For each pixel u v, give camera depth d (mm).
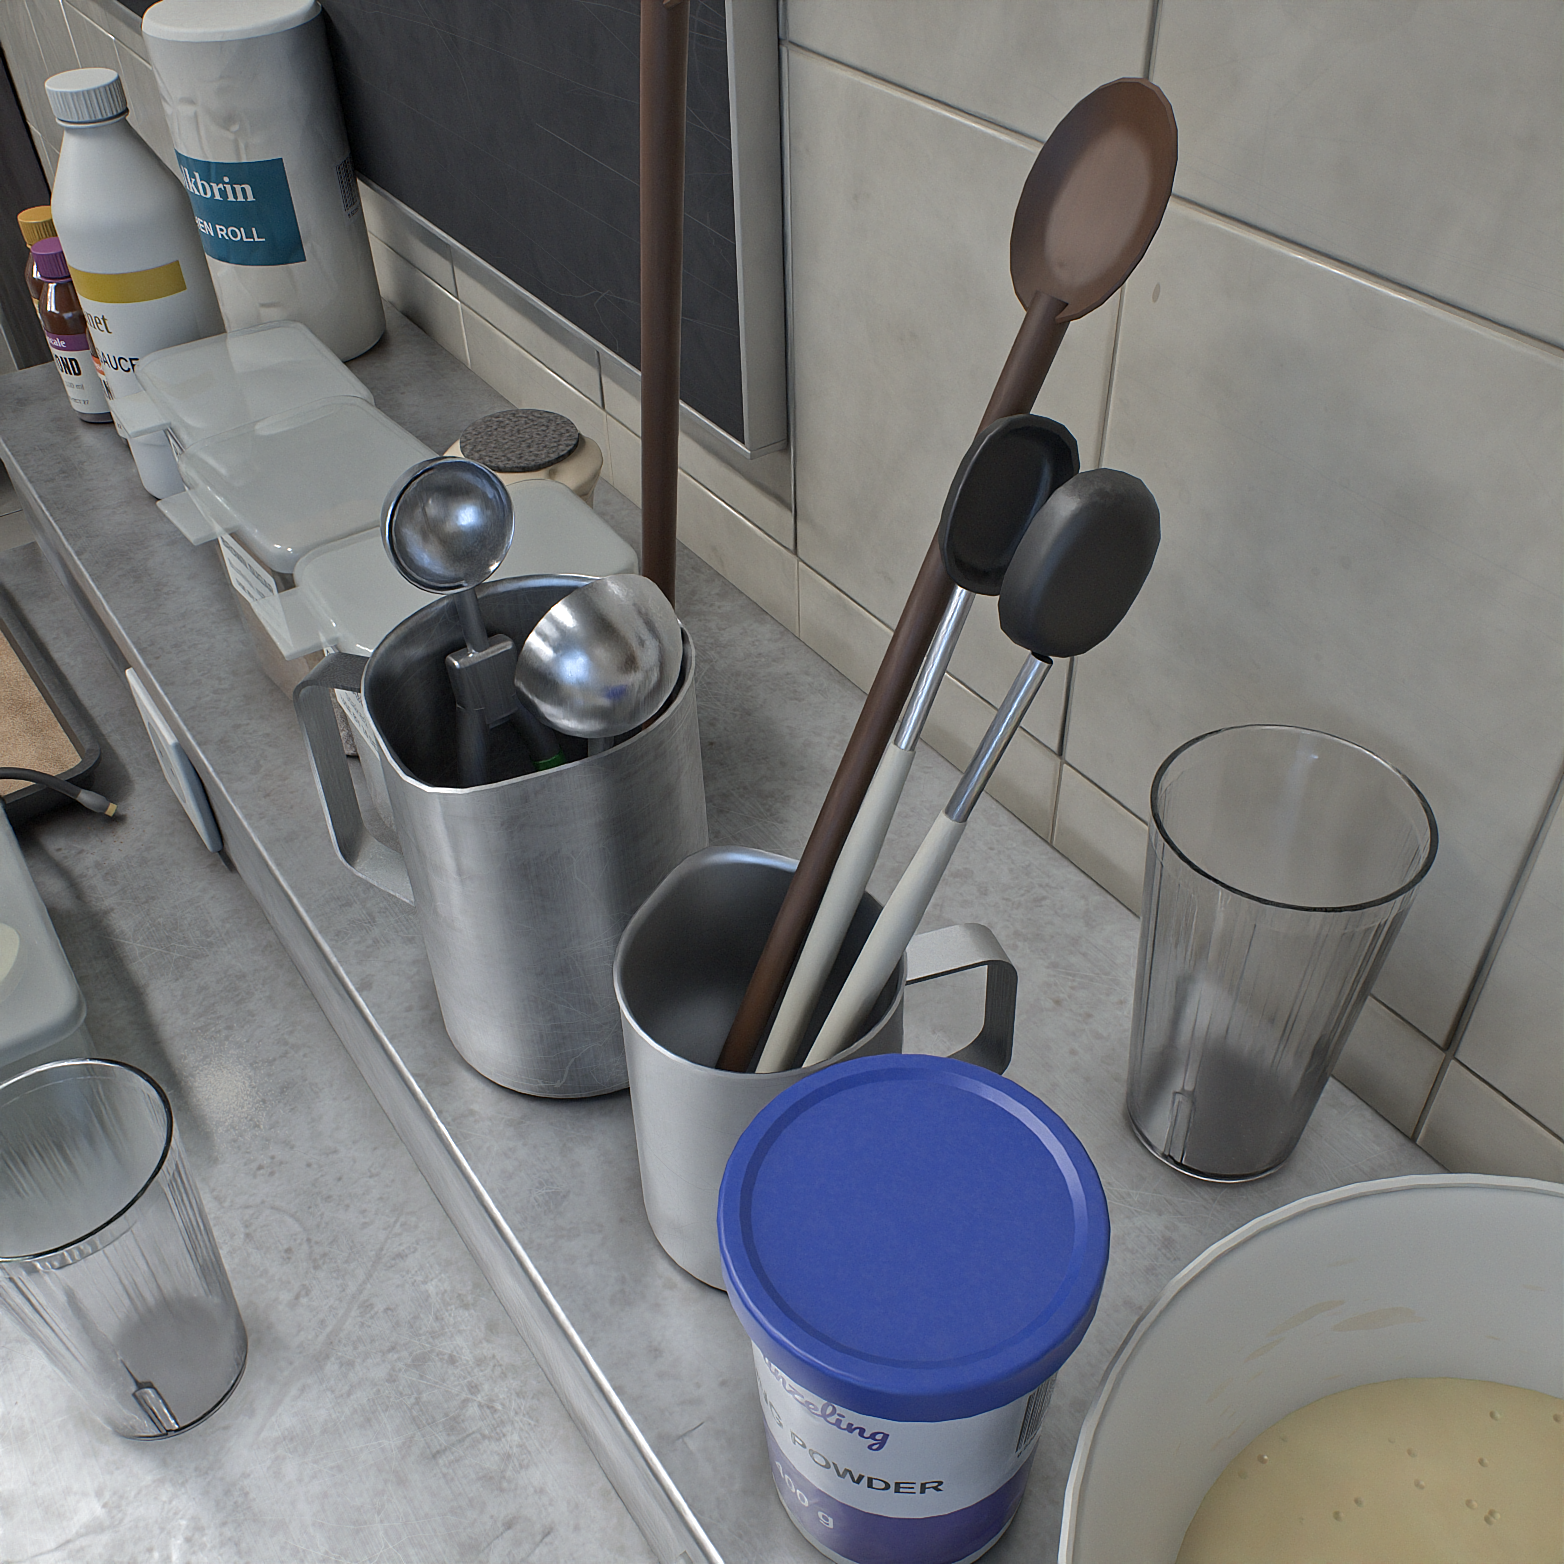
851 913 493
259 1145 742
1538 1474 422
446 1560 594
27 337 3050
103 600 869
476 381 1061
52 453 999
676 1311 529
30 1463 627
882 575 741
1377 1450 428
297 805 732
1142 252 419
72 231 833
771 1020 570
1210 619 563
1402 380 454
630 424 910
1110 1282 533
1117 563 399
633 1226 554
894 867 690
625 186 755
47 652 1054
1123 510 391
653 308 453
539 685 453
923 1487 408
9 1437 635
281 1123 751
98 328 872
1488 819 493
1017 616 405
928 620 468
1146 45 484
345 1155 736
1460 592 467
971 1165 409
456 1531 602
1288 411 494
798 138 657
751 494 820
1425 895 529
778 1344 372
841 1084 428
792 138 661
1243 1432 428
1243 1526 414
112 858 897
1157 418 545
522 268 896
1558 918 485
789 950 508
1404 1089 577
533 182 839
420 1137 679
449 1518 606
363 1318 672
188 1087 769
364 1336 665
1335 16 426
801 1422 407
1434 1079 563
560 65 761
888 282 644
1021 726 694
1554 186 394
